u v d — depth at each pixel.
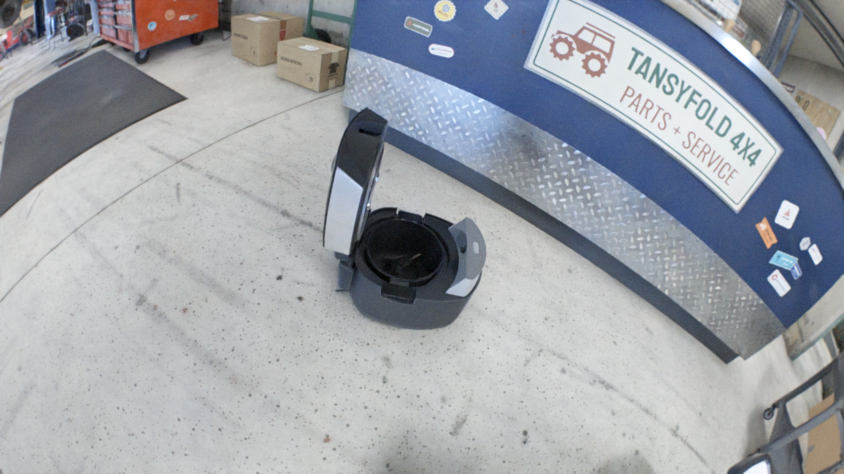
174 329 0.619
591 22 0.638
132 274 0.667
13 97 1.124
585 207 0.980
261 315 0.710
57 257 0.595
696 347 0.939
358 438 0.580
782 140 0.435
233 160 1.053
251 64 1.714
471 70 0.926
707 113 0.576
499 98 0.935
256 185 0.992
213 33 2.207
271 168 1.064
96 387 0.451
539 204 1.076
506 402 0.696
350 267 0.660
